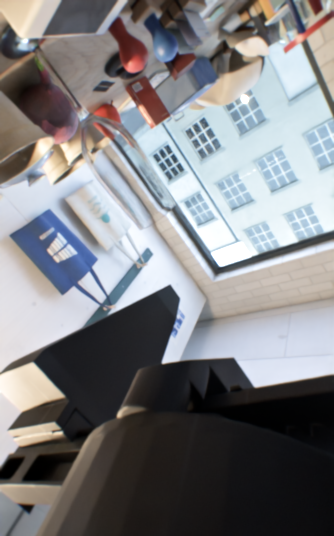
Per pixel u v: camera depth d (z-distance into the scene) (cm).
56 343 9.5
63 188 177.8
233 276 227.1
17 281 142.5
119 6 24.3
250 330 224.4
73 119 37.5
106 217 184.0
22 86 35.7
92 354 10.4
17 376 9.5
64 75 40.7
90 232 182.9
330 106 147.2
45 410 9.6
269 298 225.0
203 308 264.3
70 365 9.6
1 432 120.5
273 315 222.6
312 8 45.2
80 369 9.9
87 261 167.1
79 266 160.0
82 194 177.5
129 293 191.5
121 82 61.8
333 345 170.9
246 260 226.7
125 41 32.7
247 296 233.3
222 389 5.6
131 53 32.7
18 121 26.9
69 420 8.9
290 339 193.8
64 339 9.8
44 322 146.2
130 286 193.8
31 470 8.9
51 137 29.0
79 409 9.3
